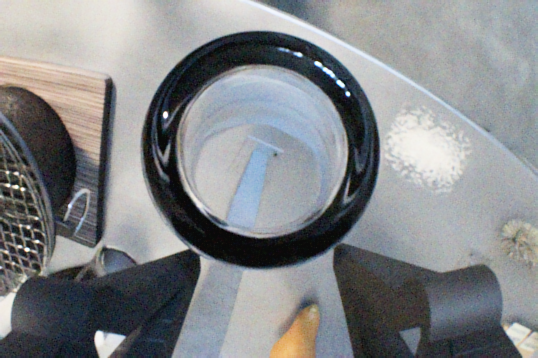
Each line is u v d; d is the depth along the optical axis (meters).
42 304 0.071
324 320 0.467
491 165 0.299
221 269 0.233
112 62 0.386
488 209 0.320
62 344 0.067
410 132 0.322
